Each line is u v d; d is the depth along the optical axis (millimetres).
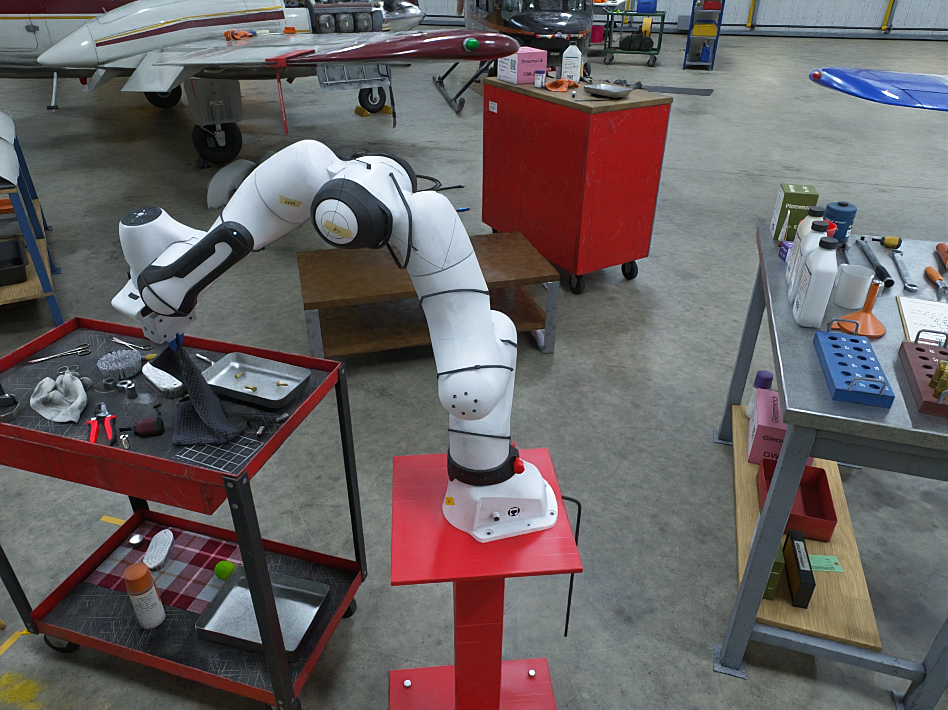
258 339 3554
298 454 2746
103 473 1436
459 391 1040
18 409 1517
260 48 3346
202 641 1845
